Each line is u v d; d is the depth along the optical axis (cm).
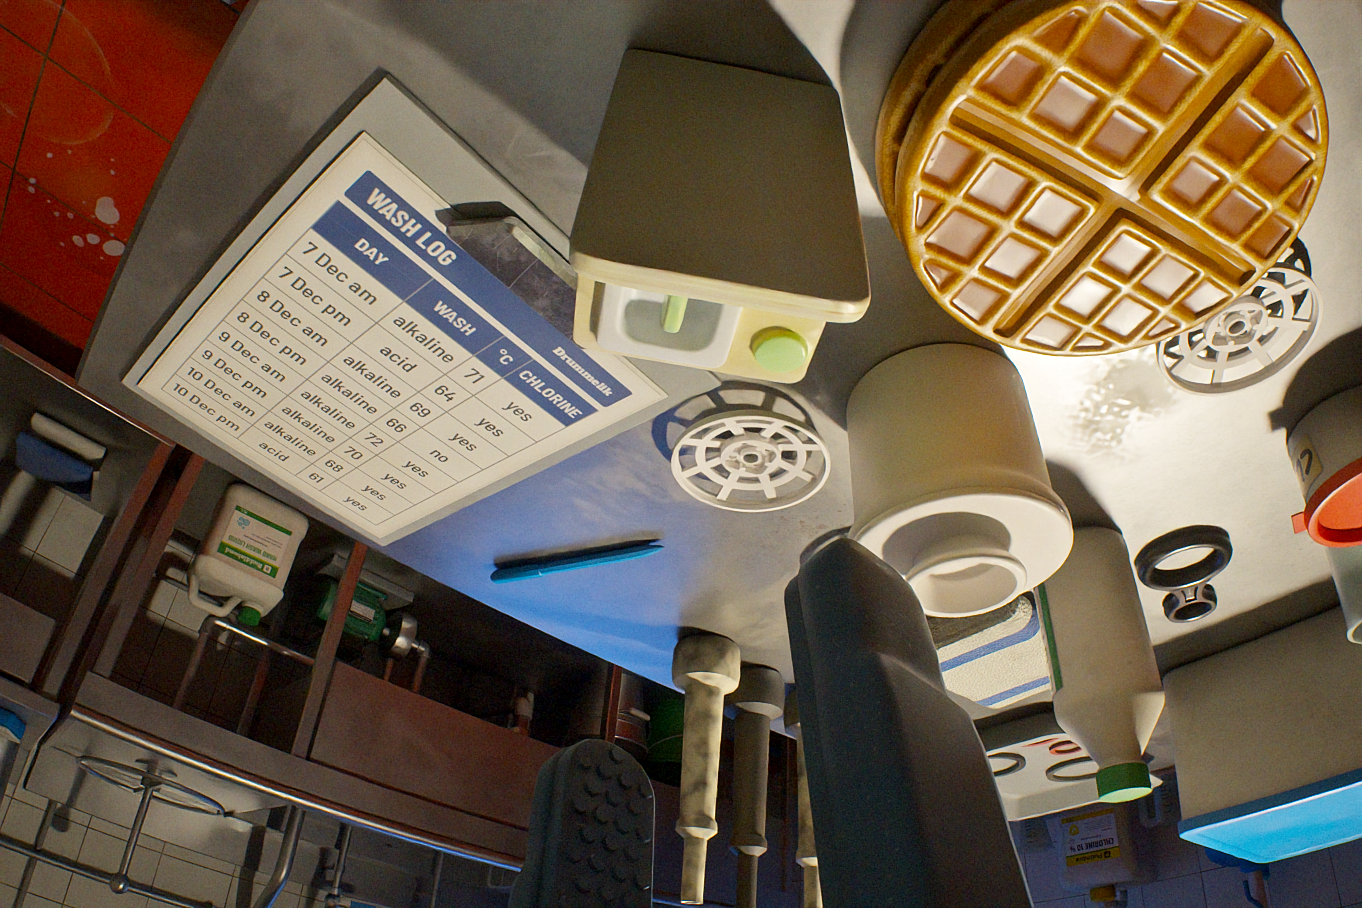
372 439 48.4
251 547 177.7
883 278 37.0
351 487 52.7
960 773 7.6
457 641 243.7
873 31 28.0
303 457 50.5
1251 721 60.0
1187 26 22.6
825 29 28.1
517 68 30.1
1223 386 38.6
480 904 223.7
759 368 28.7
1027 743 75.7
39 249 150.0
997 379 38.4
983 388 37.7
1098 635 46.0
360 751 168.5
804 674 9.0
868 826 6.8
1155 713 43.5
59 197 139.0
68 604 178.8
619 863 11.3
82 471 159.5
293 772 152.7
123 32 112.2
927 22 27.1
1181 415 42.3
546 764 12.5
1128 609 46.8
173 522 157.8
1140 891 214.7
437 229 35.8
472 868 220.2
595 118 31.7
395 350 42.2
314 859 195.5
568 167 33.6
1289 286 33.5
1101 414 42.8
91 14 109.3
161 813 172.2
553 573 60.5
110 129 127.0
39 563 177.0
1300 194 26.7
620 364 41.9
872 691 7.9
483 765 189.6
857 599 9.3
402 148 32.7
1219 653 65.9
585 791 11.9
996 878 6.6
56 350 175.9
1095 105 25.4
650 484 50.7
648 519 53.8
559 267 36.3
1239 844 66.6
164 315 41.9
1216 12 22.0
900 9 27.2
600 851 11.2
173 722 139.2
